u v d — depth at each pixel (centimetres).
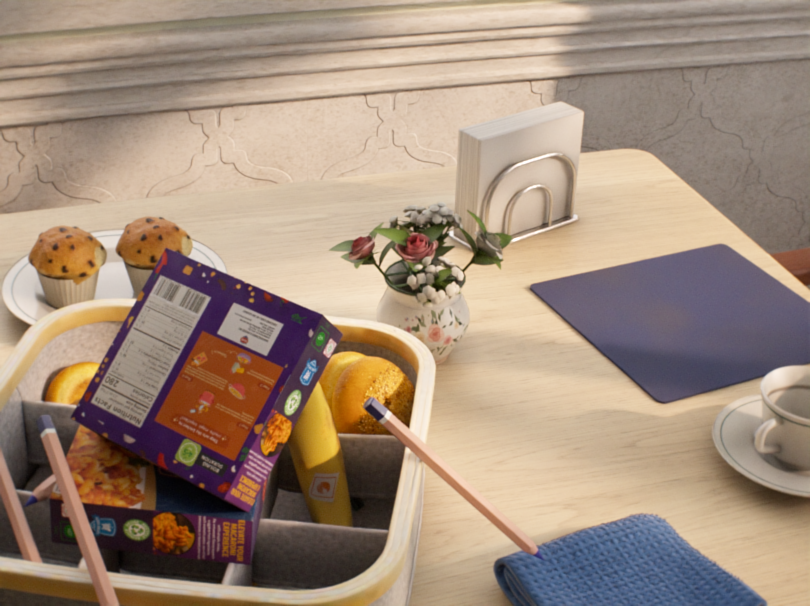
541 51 198.1
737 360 123.4
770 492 106.3
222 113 188.8
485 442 111.5
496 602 94.3
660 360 123.1
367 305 131.0
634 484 106.9
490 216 141.1
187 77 183.5
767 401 105.7
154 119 186.1
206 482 81.0
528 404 116.6
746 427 111.4
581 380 120.2
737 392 119.1
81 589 78.4
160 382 84.6
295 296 132.2
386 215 148.8
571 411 115.8
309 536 88.6
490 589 95.5
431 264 120.5
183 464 81.9
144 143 187.4
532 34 195.9
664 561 95.2
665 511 103.9
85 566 84.2
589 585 93.1
